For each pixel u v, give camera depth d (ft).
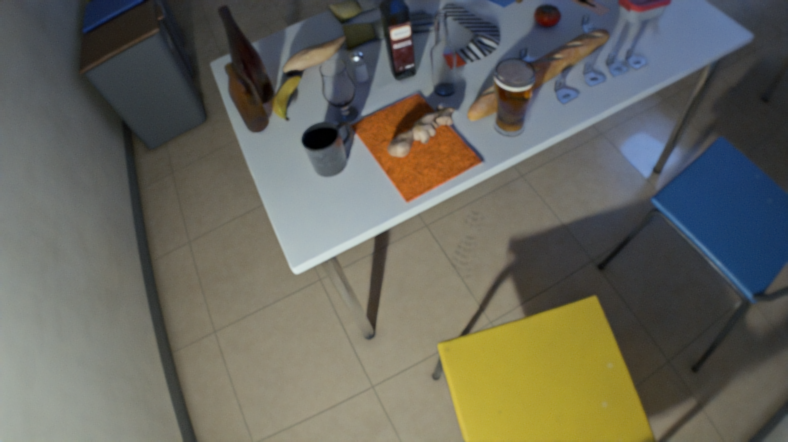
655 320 4.522
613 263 4.970
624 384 2.917
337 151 3.002
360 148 3.283
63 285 3.567
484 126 3.228
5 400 2.234
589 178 5.636
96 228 4.733
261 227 5.985
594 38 3.418
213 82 7.905
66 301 3.504
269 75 3.923
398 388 4.622
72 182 4.576
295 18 8.630
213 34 8.858
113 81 5.880
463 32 3.860
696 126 5.828
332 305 5.244
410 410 4.479
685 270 4.752
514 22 3.857
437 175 3.037
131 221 5.896
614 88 3.266
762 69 6.277
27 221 3.389
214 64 4.178
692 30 3.552
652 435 2.686
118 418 3.400
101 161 5.682
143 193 6.689
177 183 6.674
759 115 5.766
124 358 4.036
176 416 4.434
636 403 2.827
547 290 4.940
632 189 5.448
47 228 3.685
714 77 6.303
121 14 6.373
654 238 5.040
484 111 3.196
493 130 3.196
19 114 3.864
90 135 5.630
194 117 7.138
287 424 4.564
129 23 5.903
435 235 5.537
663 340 4.387
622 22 3.702
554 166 5.816
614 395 2.891
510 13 3.940
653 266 4.857
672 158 5.601
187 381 4.962
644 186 5.442
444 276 5.232
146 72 6.062
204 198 6.418
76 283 3.806
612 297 4.759
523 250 5.250
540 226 5.382
